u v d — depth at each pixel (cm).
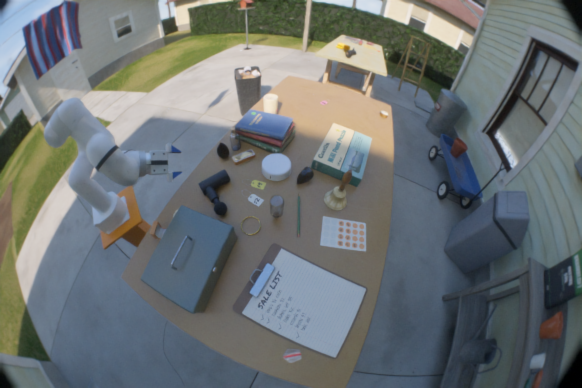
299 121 89.4
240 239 55.2
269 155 70.2
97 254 107.4
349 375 33.2
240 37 497.3
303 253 53.8
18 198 110.9
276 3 419.9
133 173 38.7
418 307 102.1
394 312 102.0
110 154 31.3
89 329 69.1
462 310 78.0
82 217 123.6
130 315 87.6
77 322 67.6
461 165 158.6
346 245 55.6
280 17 460.0
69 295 78.1
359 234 57.8
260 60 337.8
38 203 117.7
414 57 400.1
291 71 303.5
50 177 142.7
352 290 47.3
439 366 70.0
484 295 87.4
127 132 197.5
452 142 173.1
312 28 463.2
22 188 125.3
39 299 58.0
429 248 129.2
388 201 65.6
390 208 63.9
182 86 267.6
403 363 78.4
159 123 205.8
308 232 57.7
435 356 76.3
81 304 78.5
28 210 106.5
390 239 134.3
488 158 134.0
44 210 116.5
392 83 326.6
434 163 190.3
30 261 74.3
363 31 411.7
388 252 128.2
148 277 38.4
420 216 147.0
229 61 335.8
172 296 36.8
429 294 106.9
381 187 69.1
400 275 117.5
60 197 131.7
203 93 248.3
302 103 99.8
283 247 54.3
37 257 82.0
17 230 81.5
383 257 53.4
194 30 566.5
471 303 79.4
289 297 46.1
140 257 48.3
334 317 43.0
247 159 72.6
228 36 508.1
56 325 54.4
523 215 55.4
